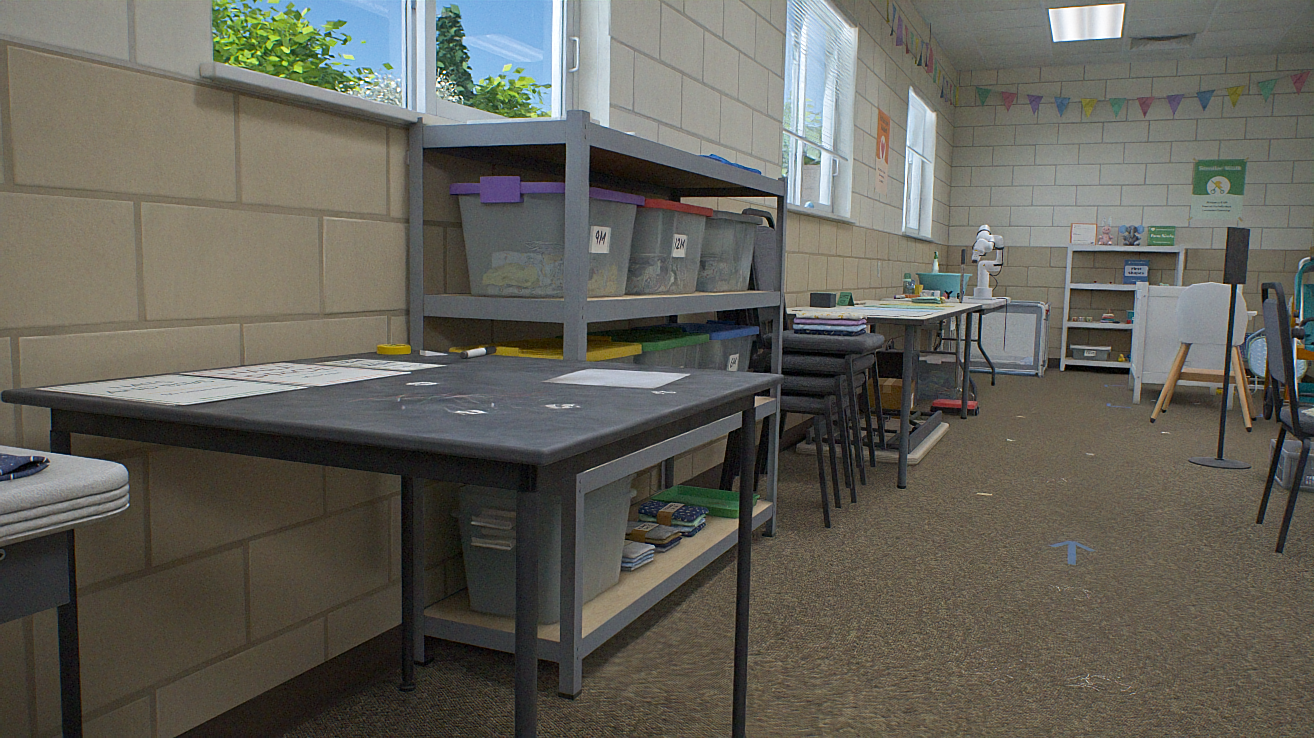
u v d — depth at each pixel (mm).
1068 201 9769
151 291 1593
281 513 1885
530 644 1079
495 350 2045
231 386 1415
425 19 2358
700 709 2070
